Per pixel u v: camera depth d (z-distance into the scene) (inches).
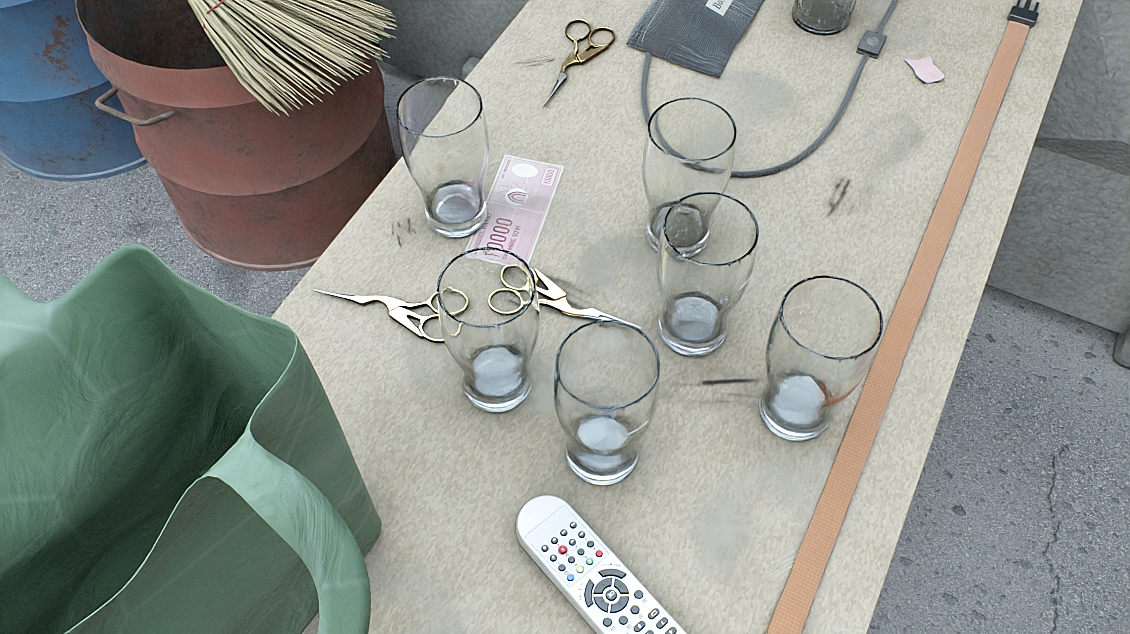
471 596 32.35
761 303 38.77
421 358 37.48
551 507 33.18
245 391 31.06
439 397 36.53
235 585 26.10
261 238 73.86
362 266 39.95
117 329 25.49
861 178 42.36
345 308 38.80
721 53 46.53
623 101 45.09
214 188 69.14
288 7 61.07
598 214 41.37
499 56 46.84
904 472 34.69
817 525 33.48
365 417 36.09
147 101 63.05
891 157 43.02
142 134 68.24
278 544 27.18
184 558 24.05
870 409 35.91
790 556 33.02
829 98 45.08
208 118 63.53
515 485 34.54
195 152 66.46
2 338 23.61
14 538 24.91
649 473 34.75
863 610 31.99
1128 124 57.06
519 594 32.38
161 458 29.29
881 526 33.59
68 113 76.68
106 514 27.93
